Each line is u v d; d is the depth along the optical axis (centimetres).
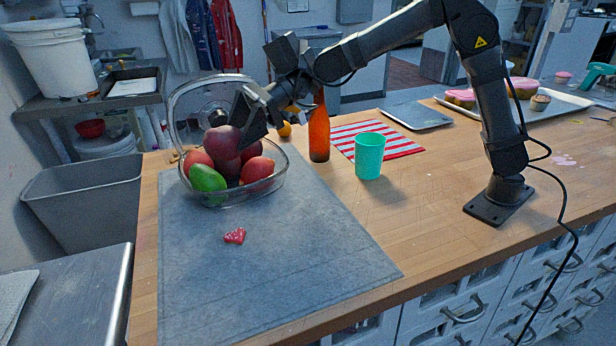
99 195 133.9
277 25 314.6
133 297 50.7
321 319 46.3
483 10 47.8
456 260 54.9
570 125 99.7
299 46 62.1
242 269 54.5
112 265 58.5
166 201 72.1
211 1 285.8
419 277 52.1
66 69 145.9
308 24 324.1
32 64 141.3
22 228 129.7
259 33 312.8
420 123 100.5
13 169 131.9
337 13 324.1
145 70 174.4
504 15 375.2
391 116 106.6
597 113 107.1
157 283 52.6
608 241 85.7
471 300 69.3
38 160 151.8
